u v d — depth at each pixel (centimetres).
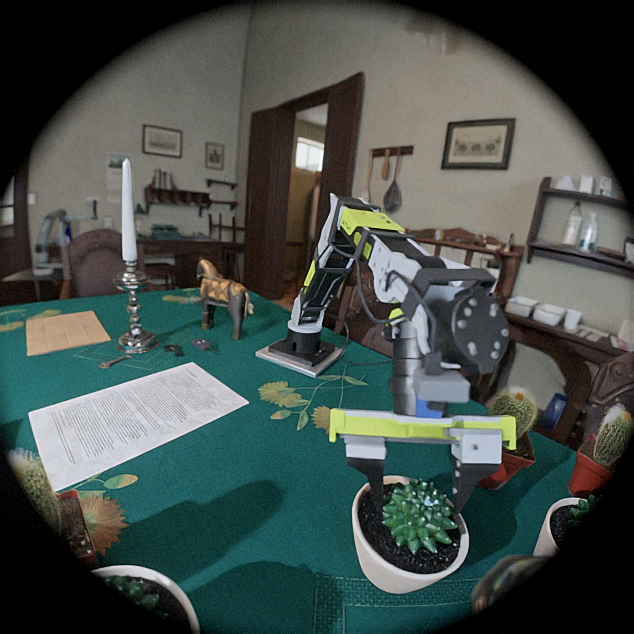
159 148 333.6
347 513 37.9
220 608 24.9
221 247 367.7
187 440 47.4
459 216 193.7
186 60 312.4
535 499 40.8
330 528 35.5
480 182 179.1
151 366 68.2
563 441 59.7
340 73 245.9
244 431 51.3
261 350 79.9
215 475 41.5
